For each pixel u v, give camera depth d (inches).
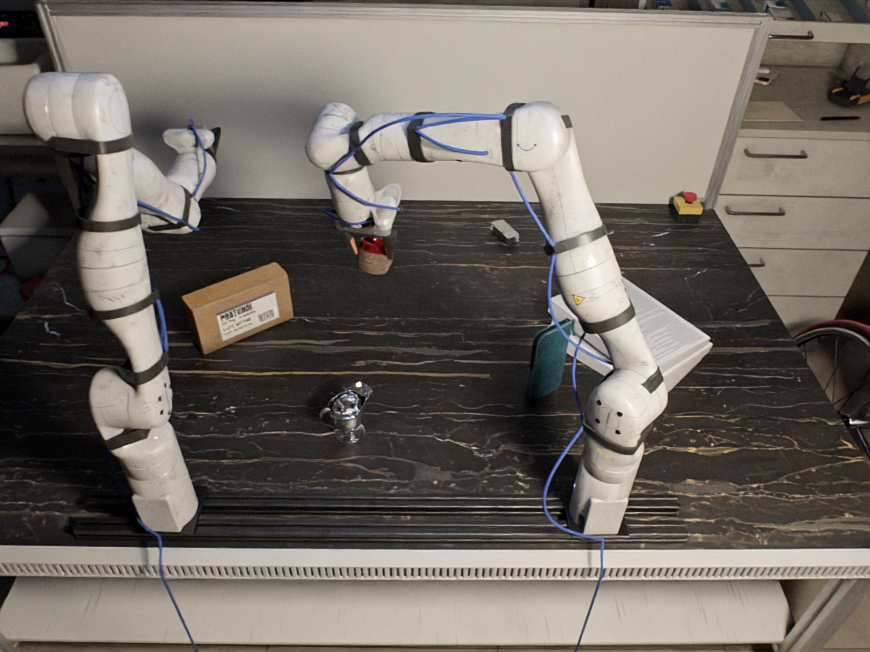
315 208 82.09
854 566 47.39
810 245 92.47
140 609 63.18
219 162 80.59
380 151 39.72
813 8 85.38
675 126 78.18
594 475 43.83
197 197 47.98
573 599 64.92
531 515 49.69
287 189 82.97
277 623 62.52
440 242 77.03
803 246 92.58
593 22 69.66
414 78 74.43
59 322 65.19
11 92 78.23
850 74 96.34
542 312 67.87
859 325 77.85
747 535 48.91
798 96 89.73
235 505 48.65
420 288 70.45
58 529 48.07
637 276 72.86
